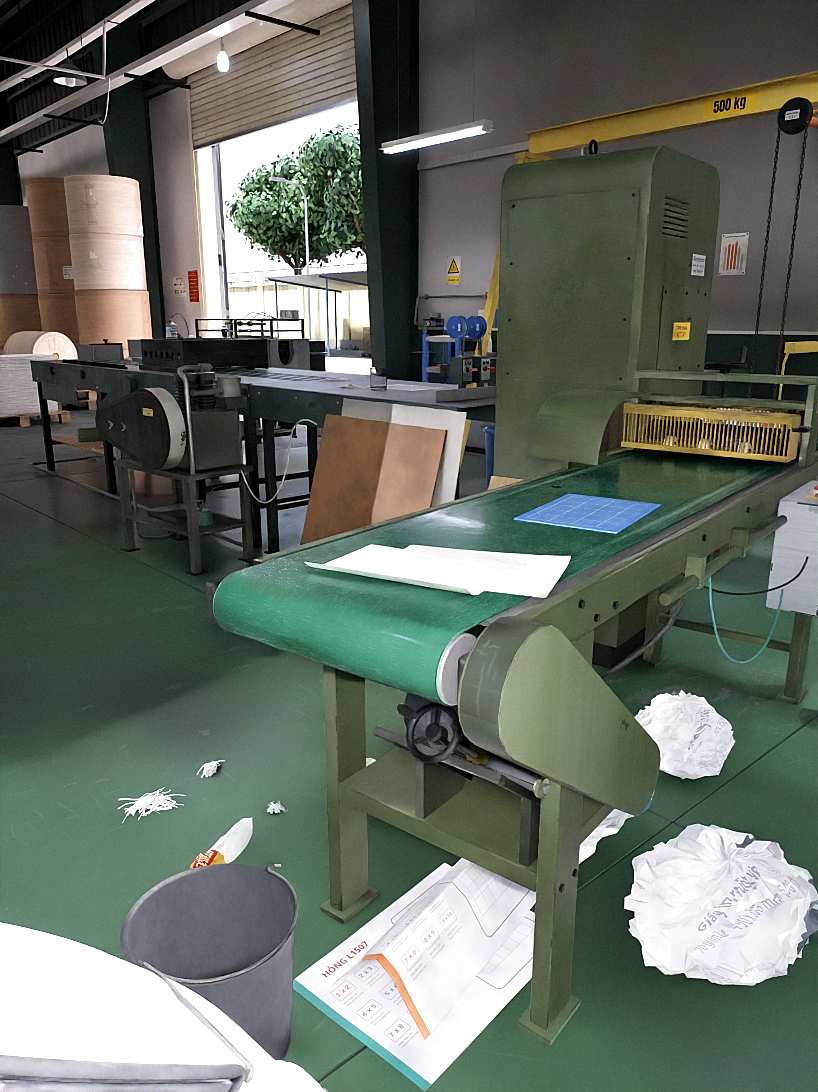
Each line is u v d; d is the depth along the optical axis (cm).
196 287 1226.2
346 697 167.2
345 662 118.0
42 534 496.1
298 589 127.8
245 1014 132.2
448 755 132.0
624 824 211.8
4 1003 33.1
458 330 367.6
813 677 298.4
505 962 166.4
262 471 699.7
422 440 335.3
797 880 166.5
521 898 180.6
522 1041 148.3
